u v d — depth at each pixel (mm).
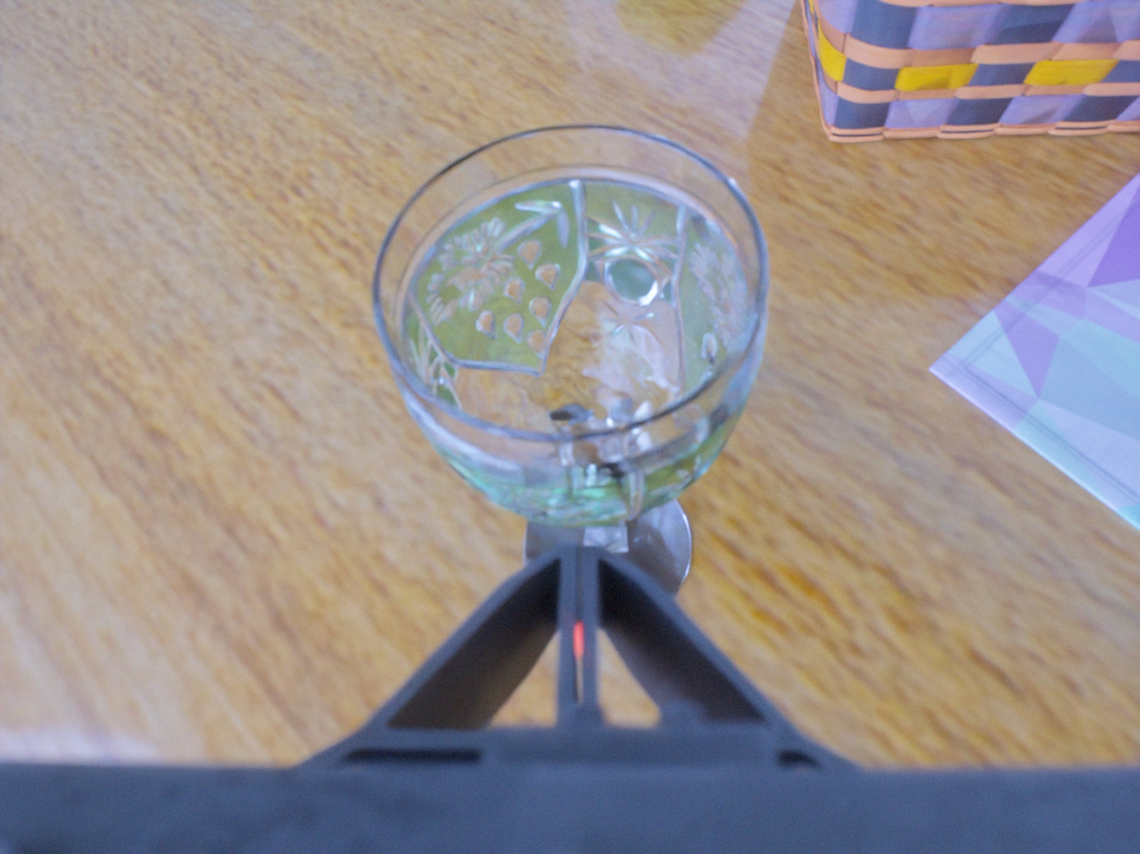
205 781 52
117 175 424
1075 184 361
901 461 301
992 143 378
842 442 307
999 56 324
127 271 387
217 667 285
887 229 357
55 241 403
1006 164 370
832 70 352
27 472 334
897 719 257
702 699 103
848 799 51
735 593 282
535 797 51
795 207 368
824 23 344
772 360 328
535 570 111
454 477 315
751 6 446
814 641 271
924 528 287
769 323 338
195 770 53
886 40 322
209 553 308
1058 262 337
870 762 251
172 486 324
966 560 280
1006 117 363
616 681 271
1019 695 257
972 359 317
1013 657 263
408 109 428
